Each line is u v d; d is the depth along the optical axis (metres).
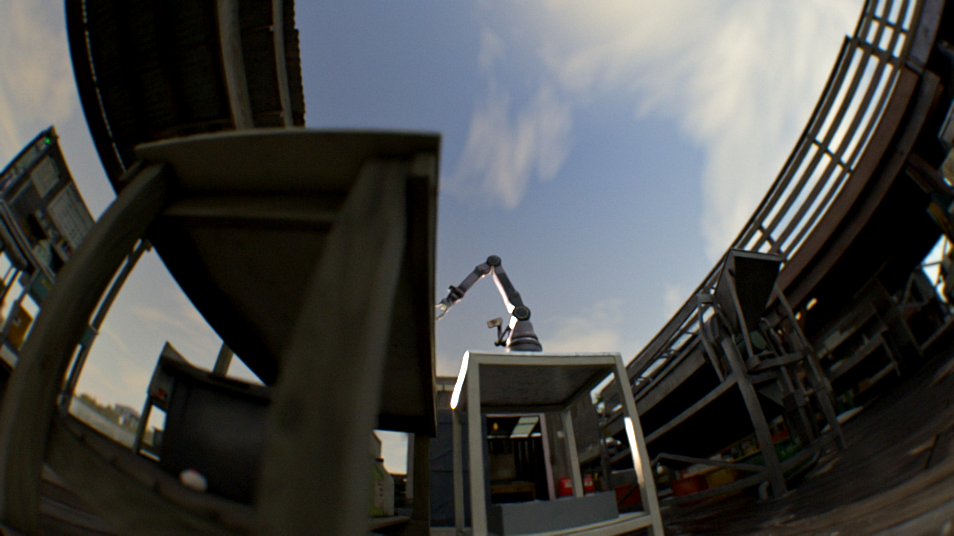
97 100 1.080
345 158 0.538
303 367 0.260
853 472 0.532
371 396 0.300
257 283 0.766
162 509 0.148
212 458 0.342
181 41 1.313
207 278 0.732
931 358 1.229
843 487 0.475
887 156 2.035
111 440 1.245
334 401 0.246
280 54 1.668
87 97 0.931
